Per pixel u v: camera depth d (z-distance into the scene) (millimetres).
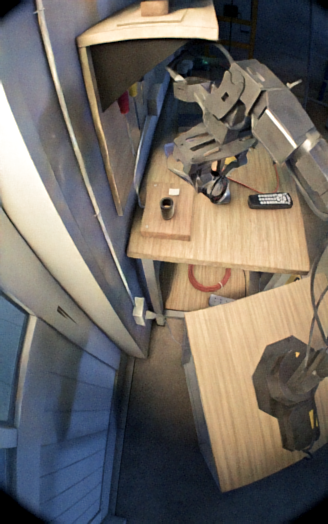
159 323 1423
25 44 179
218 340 628
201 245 749
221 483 447
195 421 1077
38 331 481
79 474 650
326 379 546
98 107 393
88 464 750
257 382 561
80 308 726
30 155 255
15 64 178
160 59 322
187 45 2215
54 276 550
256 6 1558
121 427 1182
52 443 506
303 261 711
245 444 495
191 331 642
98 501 805
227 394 562
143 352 1219
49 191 314
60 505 457
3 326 1446
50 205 330
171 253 740
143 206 798
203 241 755
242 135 342
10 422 359
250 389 563
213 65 1366
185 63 1191
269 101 207
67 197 371
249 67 218
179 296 1349
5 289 368
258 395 546
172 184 820
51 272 533
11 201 330
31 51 195
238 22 1794
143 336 1195
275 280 854
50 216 352
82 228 442
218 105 274
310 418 459
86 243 465
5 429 317
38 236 407
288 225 772
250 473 452
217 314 660
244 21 1765
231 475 456
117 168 552
